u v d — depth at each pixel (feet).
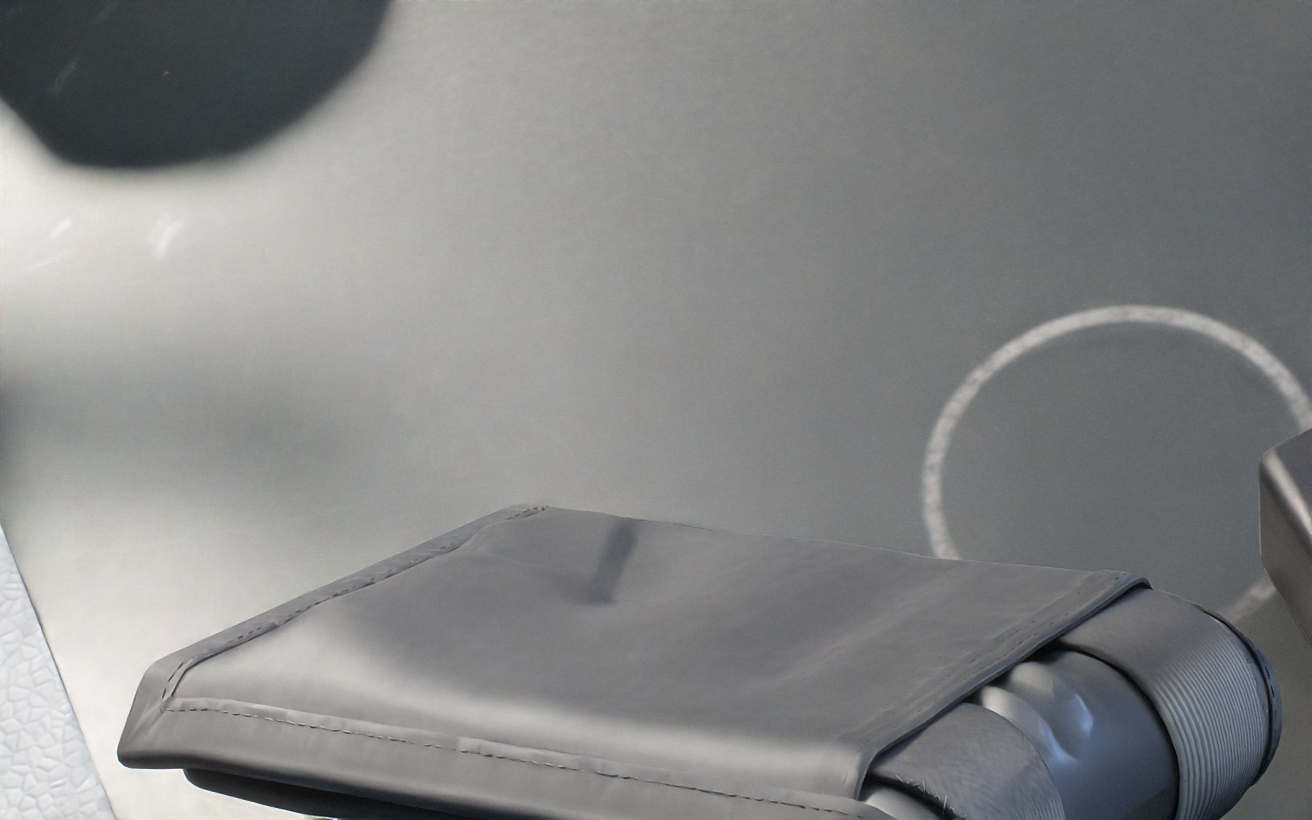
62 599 2.272
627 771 1.714
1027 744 1.691
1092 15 2.504
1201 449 2.196
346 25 2.641
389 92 2.577
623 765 1.718
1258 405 2.214
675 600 1.935
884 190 2.413
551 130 2.516
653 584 2.003
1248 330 2.262
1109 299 2.302
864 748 1.654
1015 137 2.428
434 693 1.814
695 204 2.435
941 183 2.408
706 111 2.502
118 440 2.367
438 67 2.588
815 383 2.294
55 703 2.184
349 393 2.361
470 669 1.841
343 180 2.517
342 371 2.378
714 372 2.317
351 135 2.550
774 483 2.238
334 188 2.512
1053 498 2.189
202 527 2.296
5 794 2.138
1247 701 1.822
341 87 2.591
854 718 1.704
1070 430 2.227
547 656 1.855
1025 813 1.654
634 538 2.100
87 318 2.459
